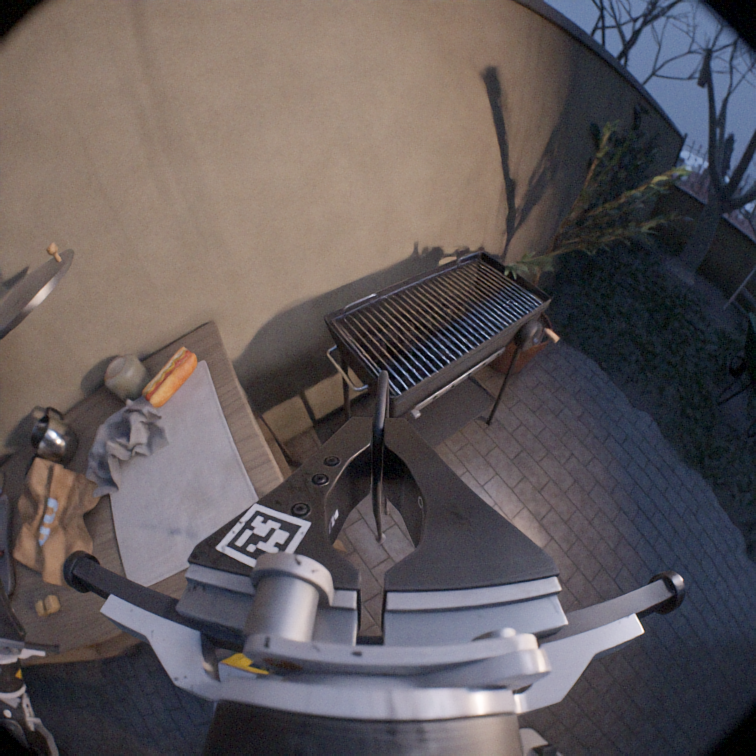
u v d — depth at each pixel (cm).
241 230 59.6
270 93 39.6
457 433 134.6
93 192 33.0
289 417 123.6
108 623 27.7
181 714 56.5
